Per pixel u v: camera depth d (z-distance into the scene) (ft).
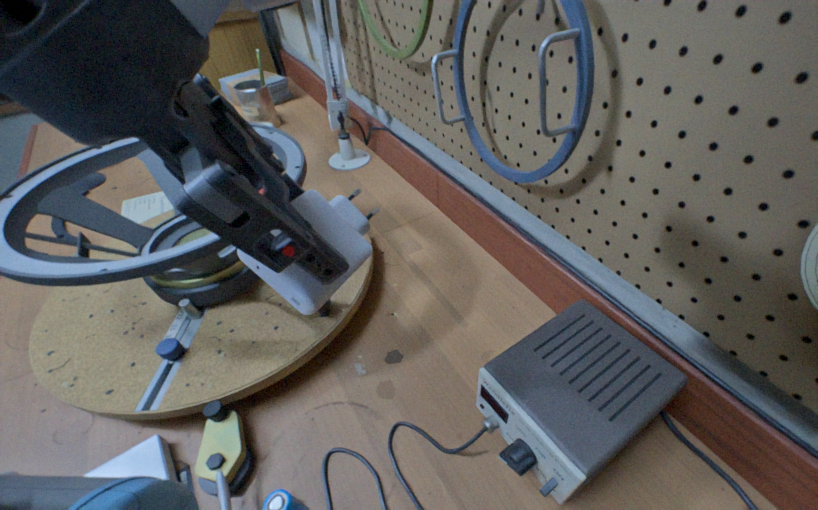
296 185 0.853
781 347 0.962
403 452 1.236
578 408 1.026
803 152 0.767
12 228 1.186
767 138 0.805
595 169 1.210
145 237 1.501
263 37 3.895
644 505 1.114
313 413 1.337
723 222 0.949
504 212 1.885
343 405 1.356
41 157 2.746
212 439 1.191
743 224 0.913
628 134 1.063
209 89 0.721
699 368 1.134
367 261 1.661
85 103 0.441
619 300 1.472
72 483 0.584
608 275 1.465
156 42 0.449
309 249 0.616
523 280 1.731
